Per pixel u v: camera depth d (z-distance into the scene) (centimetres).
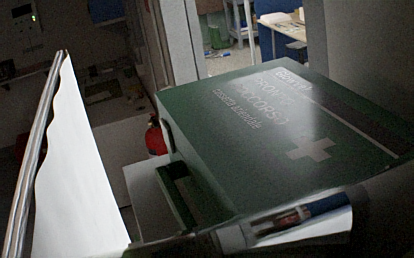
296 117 37.2
